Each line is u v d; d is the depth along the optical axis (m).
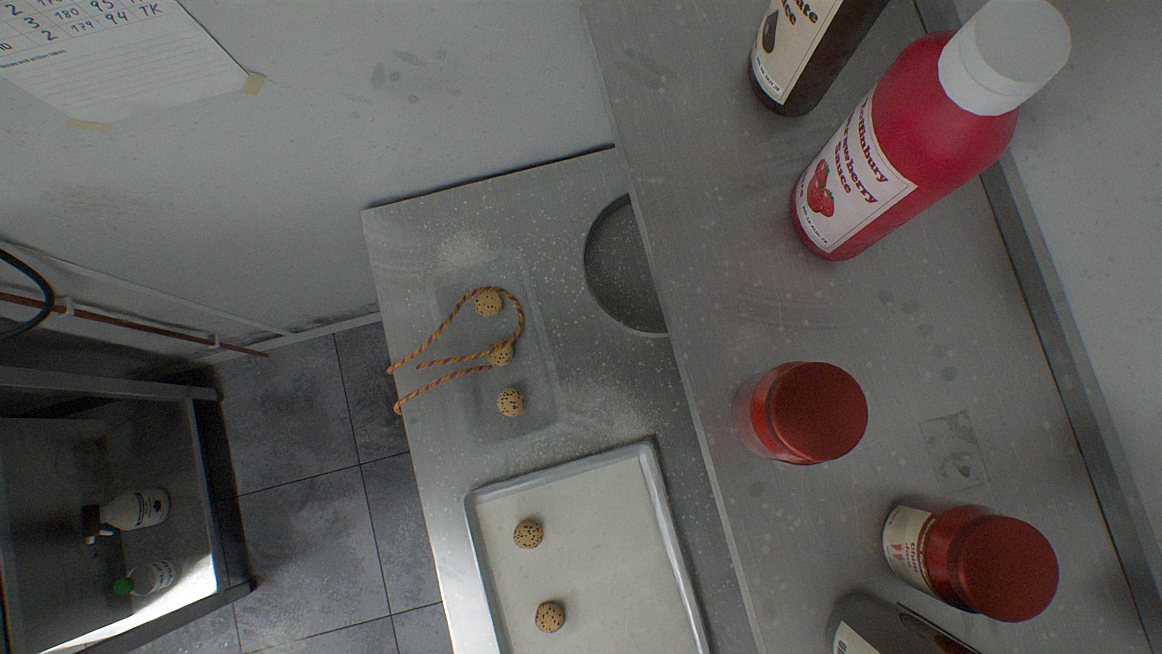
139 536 1.767
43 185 0.868
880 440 0.518
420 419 1.118
